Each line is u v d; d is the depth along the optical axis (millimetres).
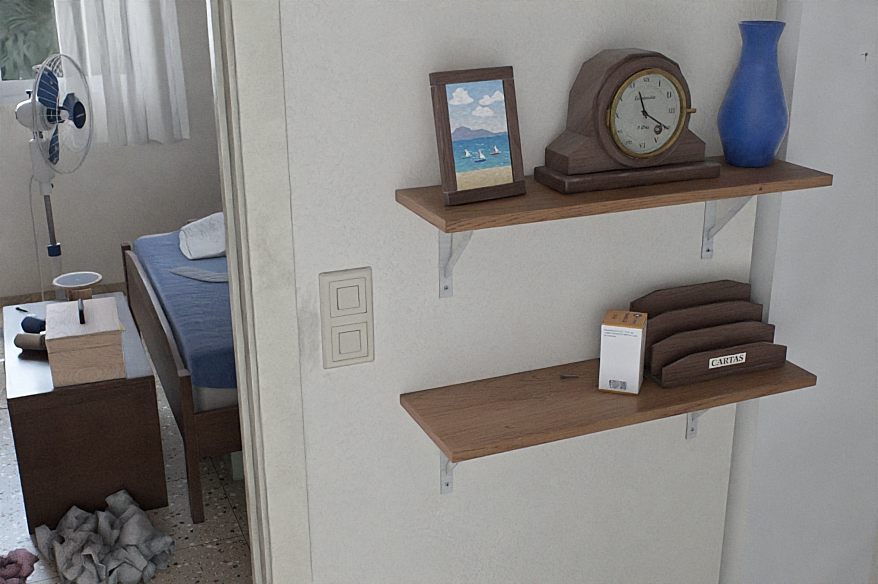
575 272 1659
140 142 4466
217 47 1362
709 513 1954
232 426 2951
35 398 2832
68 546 2729
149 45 4411
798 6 1607
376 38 1408
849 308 1846
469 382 1636
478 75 1391
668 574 1961
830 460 1953
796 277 1772
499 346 1645
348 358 1534
